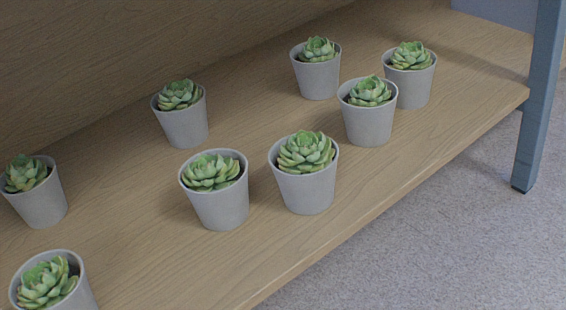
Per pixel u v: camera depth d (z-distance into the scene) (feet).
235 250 2.110
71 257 1.850
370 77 2.468
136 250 2.172
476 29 3.460
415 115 2.718
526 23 3.310
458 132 2.555
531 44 3.208
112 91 3.075
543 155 3.495
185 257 2.109
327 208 2.242
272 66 3.353
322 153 2.142
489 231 3.015
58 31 2.702
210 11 3.284
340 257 3.019
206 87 3.239
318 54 2.797
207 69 3.438
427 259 2.917
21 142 2.819
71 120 2.974
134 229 2.279
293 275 2.025
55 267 1.709
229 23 3.419
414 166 2.390
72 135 2.993
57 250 1.851
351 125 2.488
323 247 2.077
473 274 2.781
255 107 2.975
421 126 2.633
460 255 2.904
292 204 2.197
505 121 3.870
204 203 2.072
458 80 2.949
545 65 2.643
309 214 2.213
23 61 2.640
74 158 2.794
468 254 2.900
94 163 2.730
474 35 3.389
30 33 2.603
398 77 2.633
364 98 2.387
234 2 3.372
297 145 2.132
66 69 2.824
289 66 3.324
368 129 2.454
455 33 3.442
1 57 2.551
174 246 2.167
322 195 2.151
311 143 2.168
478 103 2.738
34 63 2.686
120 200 2.454
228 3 3.345
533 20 3.254
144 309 1.912
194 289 1.968
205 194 2.024
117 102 3.128
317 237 2.113
